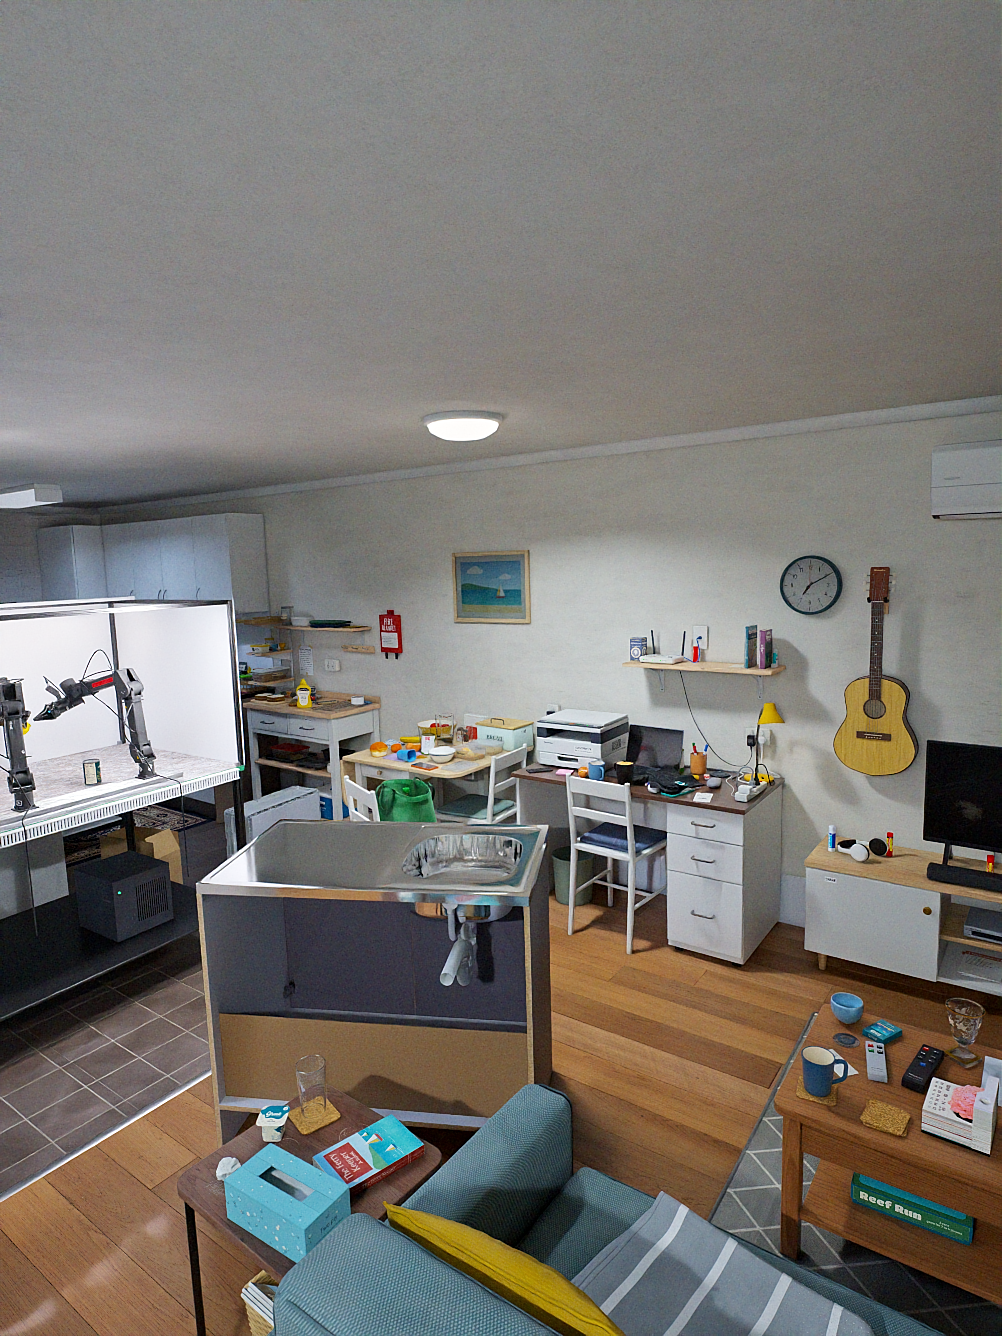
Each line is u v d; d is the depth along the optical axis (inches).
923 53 36.92
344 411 119.51
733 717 154.06
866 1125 74.09
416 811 144.18
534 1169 65.45
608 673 169.16
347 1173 62.76
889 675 136.71
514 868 104.83
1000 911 129.46
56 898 161.94
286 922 115.00
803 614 144.01
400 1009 113.98
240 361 88.82
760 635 142.72
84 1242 83.87
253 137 42.63
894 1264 78.17
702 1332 53.32
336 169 46.42
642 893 149.28
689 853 138.02
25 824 111.91
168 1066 113.85
